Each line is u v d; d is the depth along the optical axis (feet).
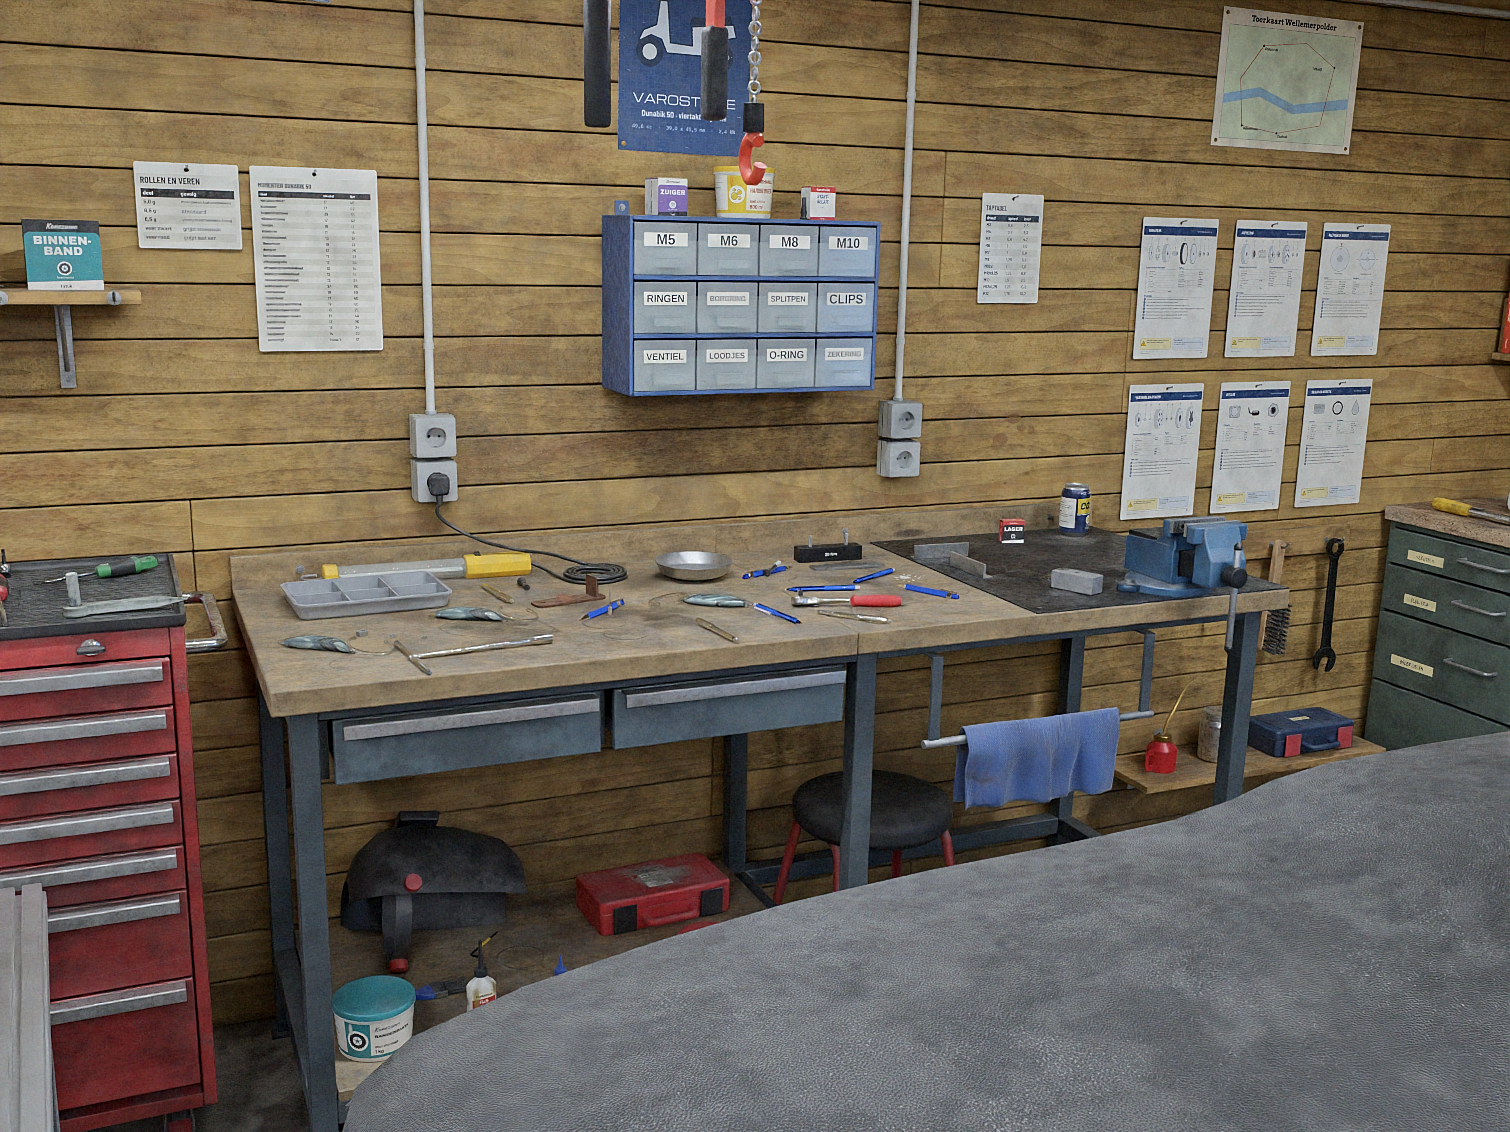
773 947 1.735
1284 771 12.706
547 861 10.000
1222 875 1.900
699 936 1.786
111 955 7.350
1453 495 12.813
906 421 10.242
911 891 1.899
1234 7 10.755
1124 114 10.593
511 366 9.148
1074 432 11.016
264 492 8.708
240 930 9.228
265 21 8.154
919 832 9.343
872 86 9.729
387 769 7.287
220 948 9.202
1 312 7.936
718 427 9.876
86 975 7.321
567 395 9.340
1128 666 11.733
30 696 6.929
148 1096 7.708
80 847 7.173
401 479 9.024
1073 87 10.358
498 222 8.920
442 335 8.933
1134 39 10.477
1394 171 11.737
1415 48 11.549
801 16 9.422
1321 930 1.705
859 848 8.547
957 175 10.133
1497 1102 1.440
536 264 9.074
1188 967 1.624
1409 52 11.534
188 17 7.994
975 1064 1.450
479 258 8.923
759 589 8.984
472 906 9.398
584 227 9.144
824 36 9.516
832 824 9.357
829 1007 1.559
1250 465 11.754
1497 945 1.675
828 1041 1.478
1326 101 11.290
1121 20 10.401
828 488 10.257
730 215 9.108
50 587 7.752
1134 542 9.295
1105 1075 1.444
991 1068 1.445
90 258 7.691
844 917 1.818
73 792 7.104
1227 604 9.127
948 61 9.916
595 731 7.707
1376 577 12.647
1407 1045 1.516
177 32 7.989
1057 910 1.807
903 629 8.184
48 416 8.145
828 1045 1.469
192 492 8.542
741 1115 1.368
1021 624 8.509
